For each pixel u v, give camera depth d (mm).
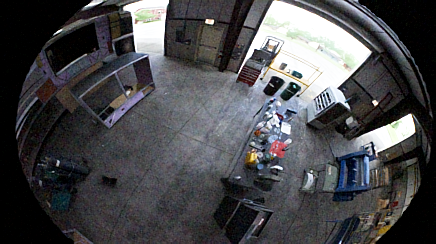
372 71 1946
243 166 1897
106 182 1660
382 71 1579
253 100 4101
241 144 2882
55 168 743
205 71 4576
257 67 3568
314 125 3817
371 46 1093
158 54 5008
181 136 2901
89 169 1762
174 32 3622
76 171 1323
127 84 3477
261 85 4755
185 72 4324
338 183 2929
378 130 7343
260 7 1941
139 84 3332
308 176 2718
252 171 1875
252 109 3849
